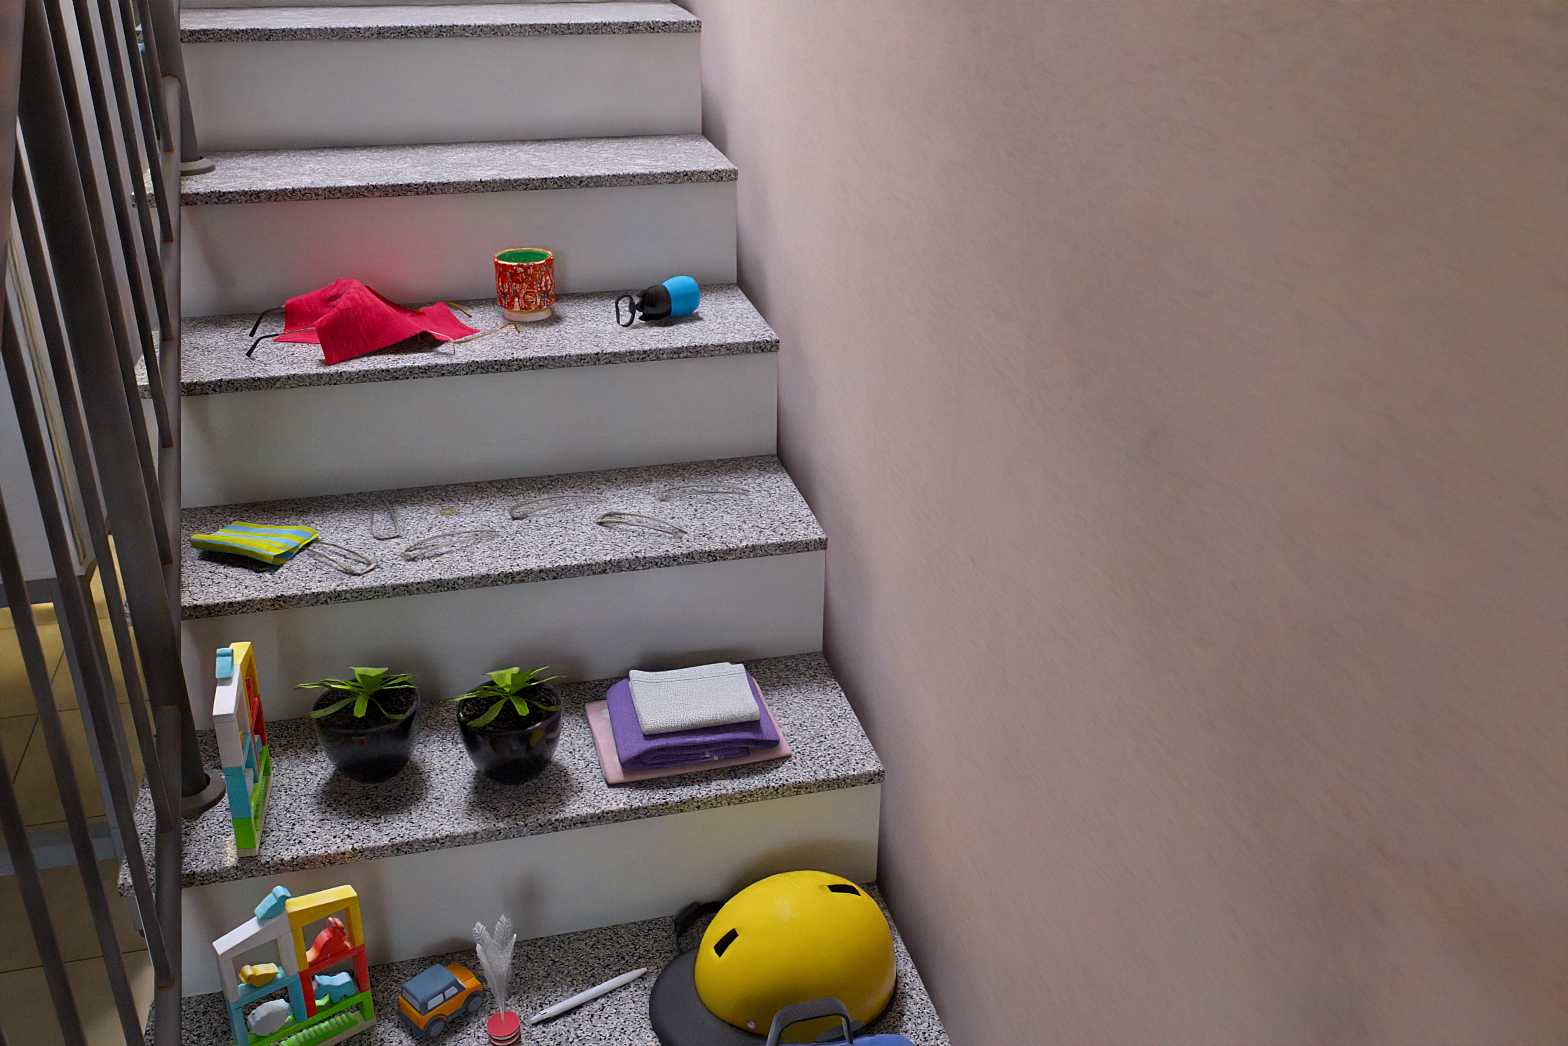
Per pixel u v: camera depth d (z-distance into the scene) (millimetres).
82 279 1289
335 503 1844
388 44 2116
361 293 1841
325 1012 1457
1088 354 1102
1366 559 791
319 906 1401
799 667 1829
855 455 1752
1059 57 1099
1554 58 627
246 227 1936
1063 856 1248
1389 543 771
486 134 2210
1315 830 866
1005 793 1370
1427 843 765
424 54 2135
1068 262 1119
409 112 2166
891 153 1506
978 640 1399
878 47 1513
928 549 1519
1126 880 1130
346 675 1703
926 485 1504
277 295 1986
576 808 1559
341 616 1667
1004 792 1372
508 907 1597
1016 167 1198
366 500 1853
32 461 1109
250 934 1363
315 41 2089
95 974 2296
